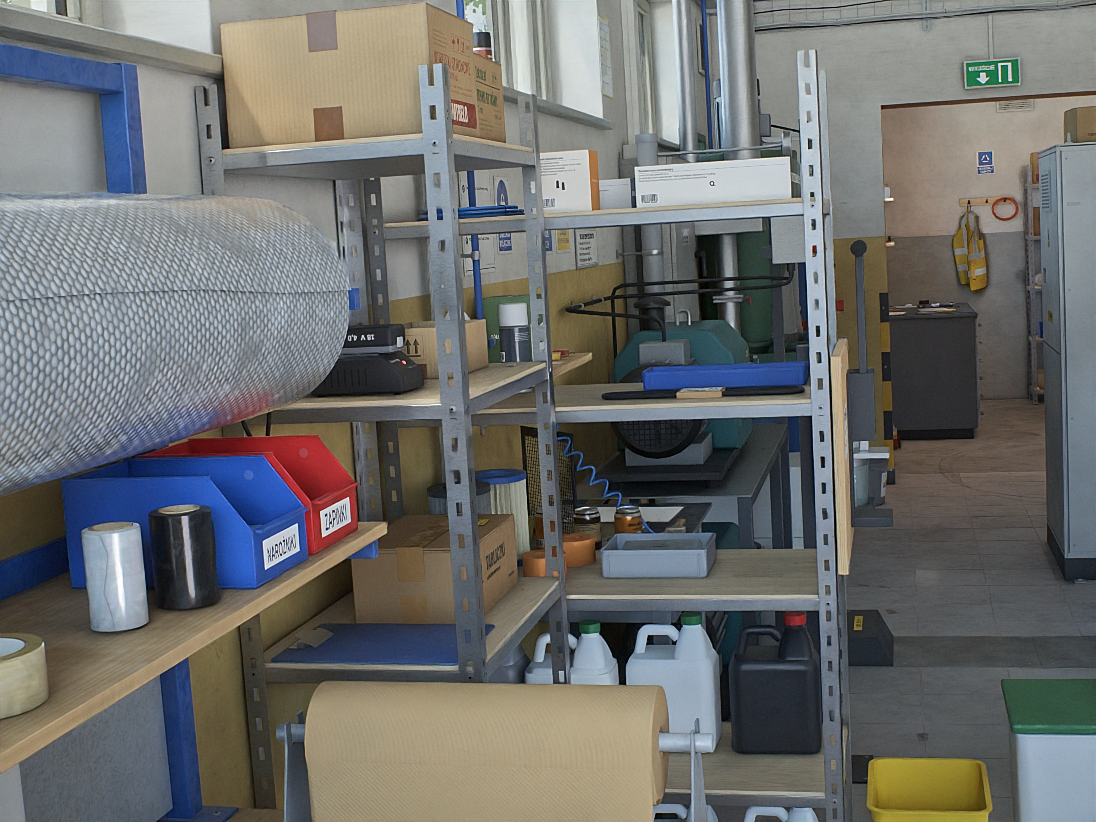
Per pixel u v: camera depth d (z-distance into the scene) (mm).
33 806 1725
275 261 1666
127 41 2011
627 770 1780
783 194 2800
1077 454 6362
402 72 2231
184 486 1619
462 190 3670
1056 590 6286
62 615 1543
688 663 3119
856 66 8774
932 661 5388
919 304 11670
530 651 4199
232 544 1614
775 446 5145
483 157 2395
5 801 1665
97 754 1868
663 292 5343
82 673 1319
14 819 1680
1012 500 8298
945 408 10653
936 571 6760
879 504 8384
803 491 4288
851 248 2968
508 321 3191
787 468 5718
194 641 1426
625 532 3523
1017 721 3029
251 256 1612
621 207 3041
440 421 2963
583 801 1797
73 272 1256
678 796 2946
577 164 2888
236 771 2341
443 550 2536
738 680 3092
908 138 12644
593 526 3541
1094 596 6148
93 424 1301
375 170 2569
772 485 5318
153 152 2141
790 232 5232
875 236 8871
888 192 11812
